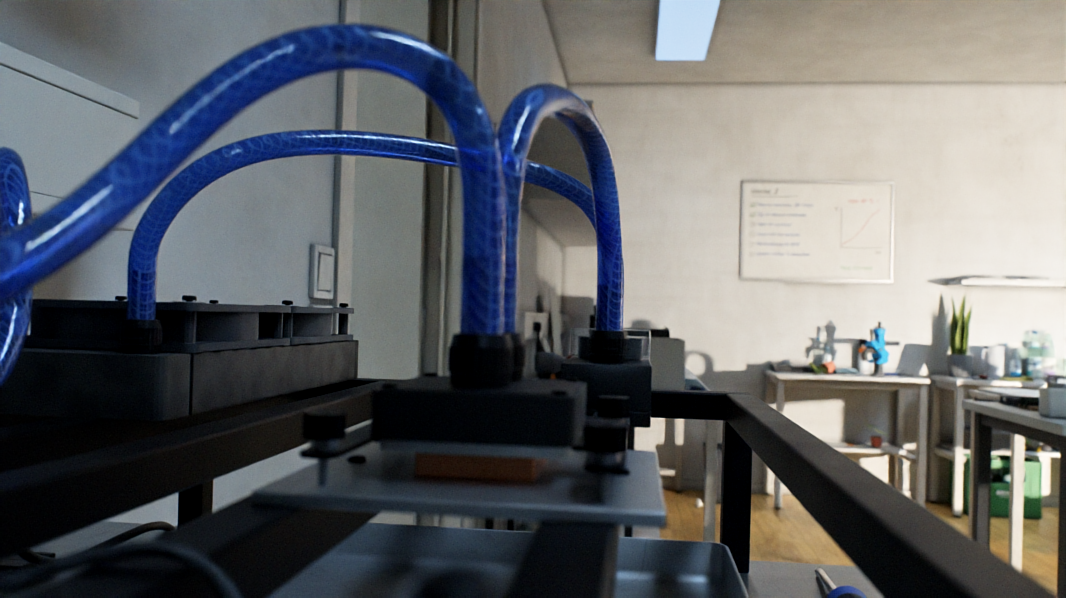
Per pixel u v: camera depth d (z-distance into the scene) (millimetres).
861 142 5283
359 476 248
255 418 403
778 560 3823
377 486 235
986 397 3825
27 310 672
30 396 392
